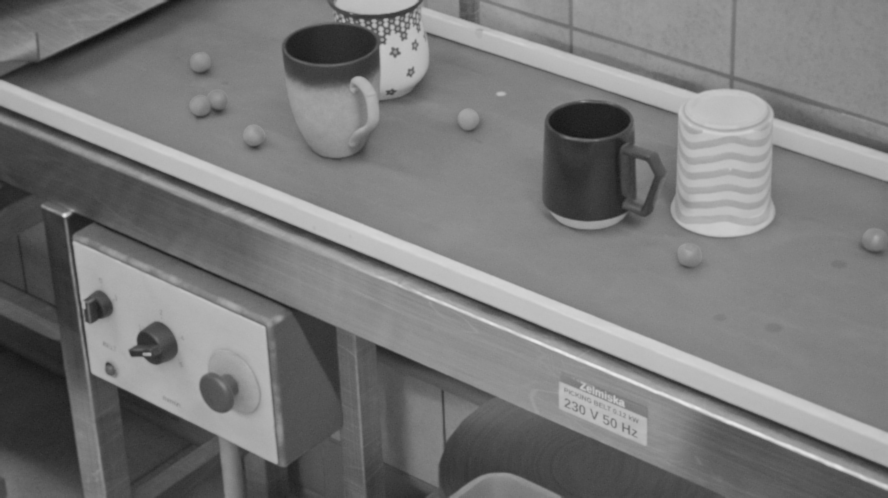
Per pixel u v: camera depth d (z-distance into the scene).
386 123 2.050
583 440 2.035
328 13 2.266
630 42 2.251
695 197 1.845
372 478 2.612
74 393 2.198
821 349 1.699
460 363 1.800
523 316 1.747
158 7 2.294
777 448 1.607
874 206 1.885
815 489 1.599
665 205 1.900
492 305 1.767
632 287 1.786
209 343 1.977
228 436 2.020
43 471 3.032
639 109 2.056
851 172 1.938
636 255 1.829
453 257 1.837
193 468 2.722
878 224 1.859
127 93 2.123
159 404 2.073
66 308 2.141
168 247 2.000
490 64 2.150
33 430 3.117
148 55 2.195
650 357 1.673
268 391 1.949
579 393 1.721
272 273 1.915
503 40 2.149
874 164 1.919
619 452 2.018
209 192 1.962
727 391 1.635
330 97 1.937
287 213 1.889
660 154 1.979
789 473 1.609
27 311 3.053
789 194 1.908
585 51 2.296
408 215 1.900
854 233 1.848
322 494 2.957
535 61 2.133
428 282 1.813
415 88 2.111
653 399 1.670
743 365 1.684
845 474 1.574
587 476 1.988
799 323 1.732
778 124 1.974
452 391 2.635
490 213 1.898
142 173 1.991
